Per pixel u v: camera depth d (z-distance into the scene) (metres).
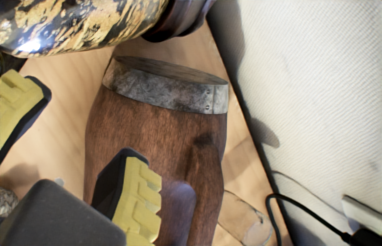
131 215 0.156
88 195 0.421
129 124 0.375
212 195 0.360
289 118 0.515
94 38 0.350
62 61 0.448
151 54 0.486
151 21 0.387
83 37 0.340
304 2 0.387
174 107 0.368
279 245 0.637
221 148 0.398
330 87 0.422
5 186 0.458
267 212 0.623
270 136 0.579
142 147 0.371
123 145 0.377
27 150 0.458
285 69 0.467
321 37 0.393
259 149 0.628
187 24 0.416
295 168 0.570
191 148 0.369
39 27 0.310
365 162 0.441
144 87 0.373
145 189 0.171
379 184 0.442
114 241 0.090
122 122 0.378
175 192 0.387
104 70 0.469
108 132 0.385
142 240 0.150
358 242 0.479
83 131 0.477
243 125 0.564
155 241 0.399
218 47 0.561
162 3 0.380
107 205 0.158
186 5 0.393
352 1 0.342
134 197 0.164
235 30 0.506
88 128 0.414
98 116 0.399
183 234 0.415
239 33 0.502
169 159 0.370
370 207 0.478
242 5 0.467
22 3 0.299
